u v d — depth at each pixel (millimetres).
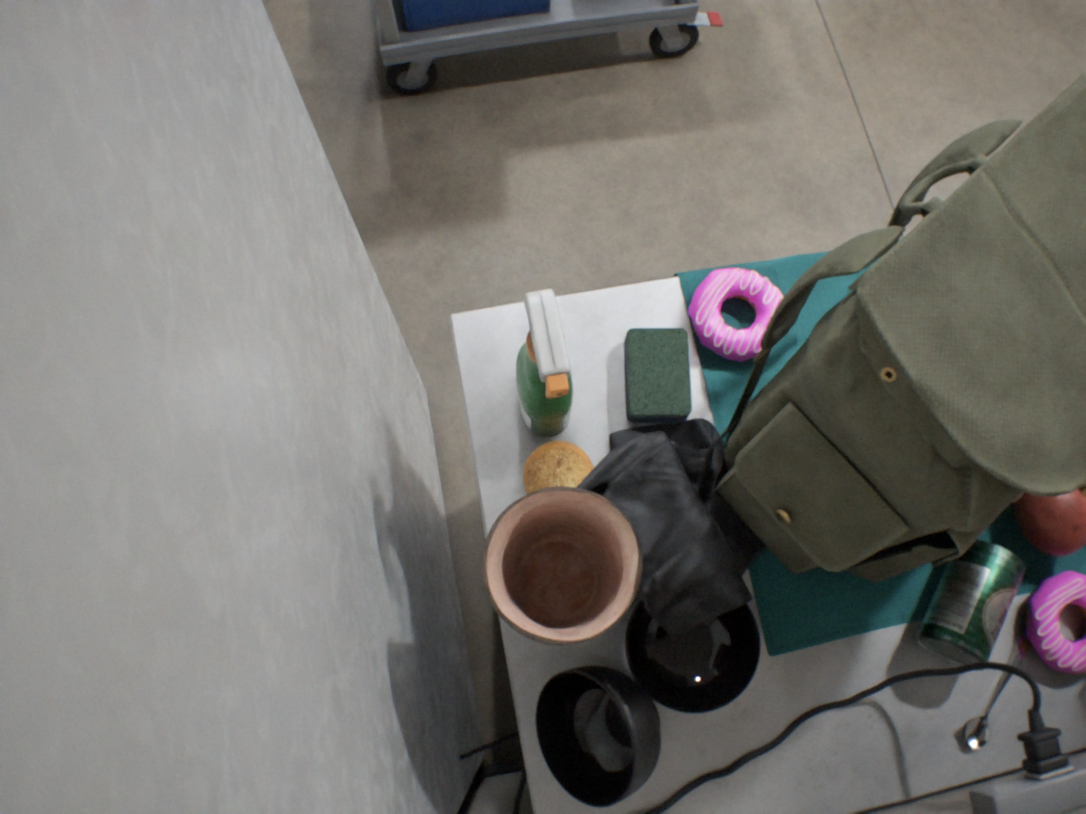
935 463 530
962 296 508
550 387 655
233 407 441
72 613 241
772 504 705
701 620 778
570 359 895
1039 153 525
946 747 798
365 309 1038
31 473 232
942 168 575
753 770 792
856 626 826
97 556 264
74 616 242
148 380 332
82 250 288
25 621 215
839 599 833
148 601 297
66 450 256
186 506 351
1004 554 774
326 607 570
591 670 735
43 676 219
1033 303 516
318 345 703
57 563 238
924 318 503
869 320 502
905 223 743
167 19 416
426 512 1352
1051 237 522
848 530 651
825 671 816
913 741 799
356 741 579
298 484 555
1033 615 804
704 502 856
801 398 624
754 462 694
